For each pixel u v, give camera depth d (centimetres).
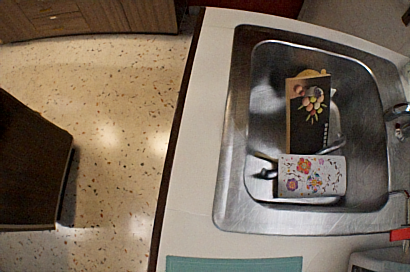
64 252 100.3
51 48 155.2
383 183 30.8
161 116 131.3
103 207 111.5
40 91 139.2
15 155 69.6
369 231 26.2
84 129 128.1
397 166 29.9
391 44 49.0
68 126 128.8
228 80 35.6
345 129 46.2
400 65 38.7
